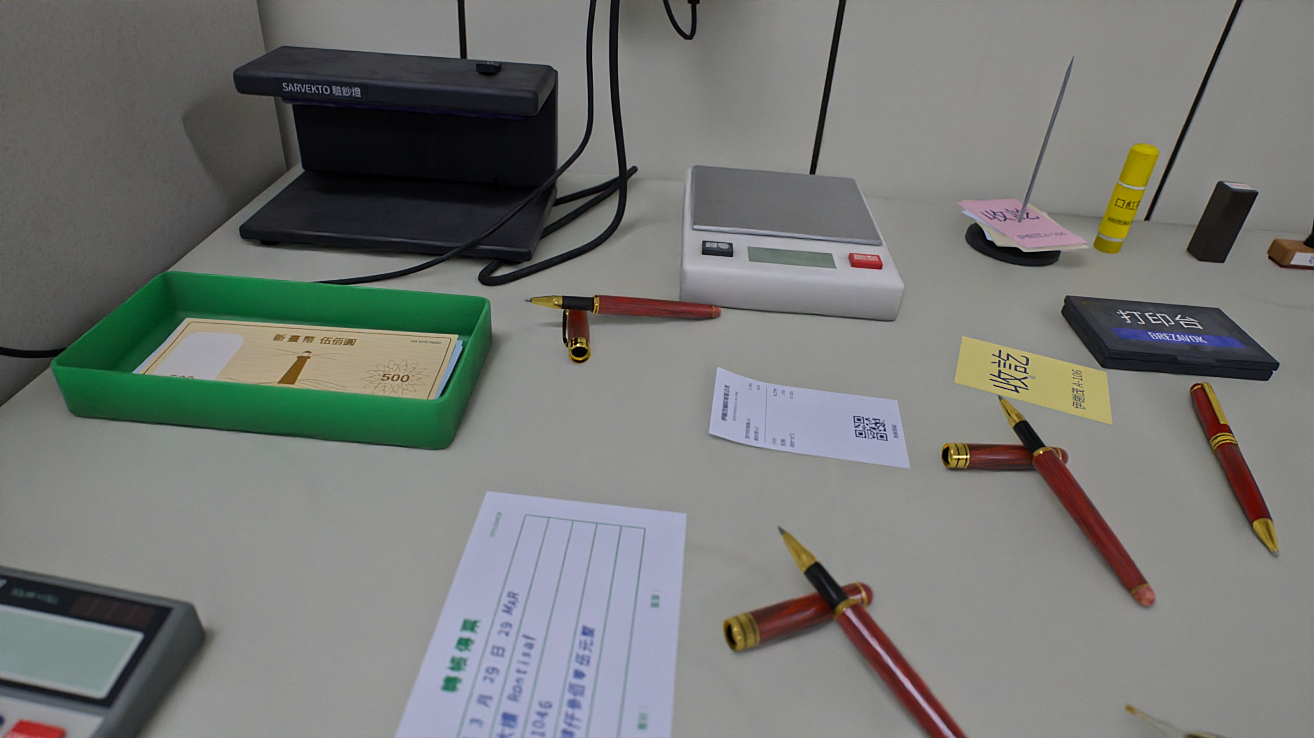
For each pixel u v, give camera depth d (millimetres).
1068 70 557
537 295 515
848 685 289
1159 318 513
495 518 347
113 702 247
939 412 435
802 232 546
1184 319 514
